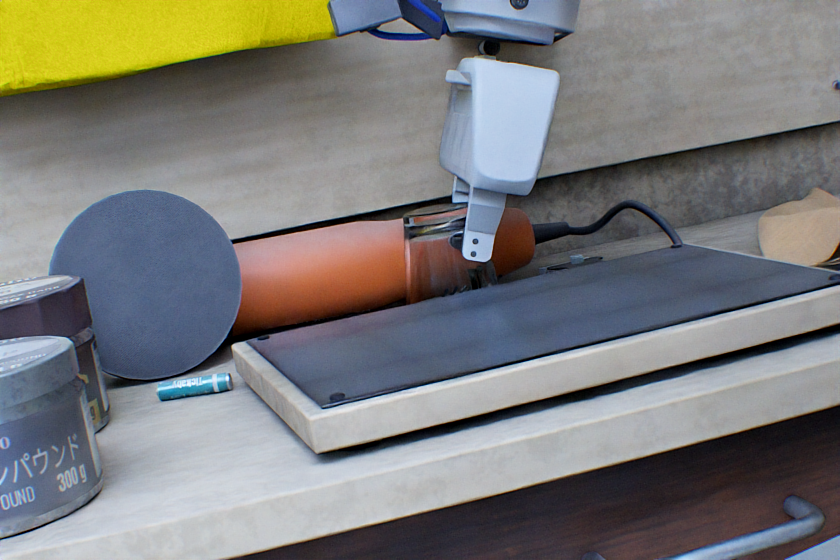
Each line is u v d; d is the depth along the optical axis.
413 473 0.640
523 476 0.653
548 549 0.693
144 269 0.923
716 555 0.674
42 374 0.636
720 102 1.146
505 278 1.066
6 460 0.621
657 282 0.812
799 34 1.156
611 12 1.115
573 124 1.118
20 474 0.625
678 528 0.708
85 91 1.028
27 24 0.941
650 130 1.134
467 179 0.858
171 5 0.966
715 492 0.711
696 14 1.132
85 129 1.031
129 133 1.039
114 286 0.917
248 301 0.974
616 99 1.124
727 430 0.675
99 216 0.925
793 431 0.717
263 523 0.627
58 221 1.035
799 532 0.683
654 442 0.666
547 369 0.680
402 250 1.001
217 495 0.639
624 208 1.040
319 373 0.731
